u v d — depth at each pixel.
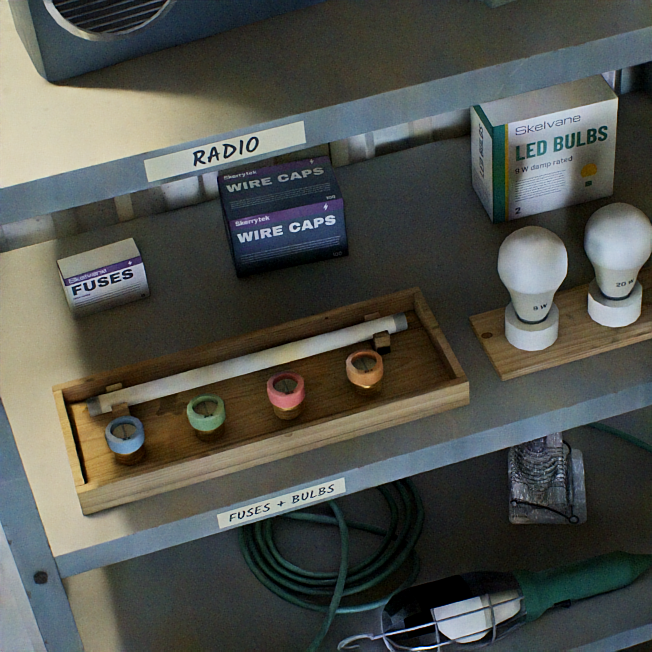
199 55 1.067
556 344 1.330
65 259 1.401
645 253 1.285
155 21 1.051
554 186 1.457
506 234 1.455
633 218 1.275
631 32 1.048
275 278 1.435
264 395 1.312
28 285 1.455
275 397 1.262
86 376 1.358
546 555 1.621
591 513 1.658
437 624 1.523
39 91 1.049
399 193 1.514
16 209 0.987
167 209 1.555
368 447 1.270
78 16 1.026
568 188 1.463
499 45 1.047
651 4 1.069
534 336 1.315
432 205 1.496
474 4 1.087
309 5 1.099
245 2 1.074
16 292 1.449
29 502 1.160
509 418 1.281
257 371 1.334
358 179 1.535
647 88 1.604
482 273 1.417
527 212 1.469
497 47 1.045
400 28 1.072
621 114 1.581
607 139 1.436
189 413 1.253
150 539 1.232
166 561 1.655
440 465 1.284
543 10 1.075
